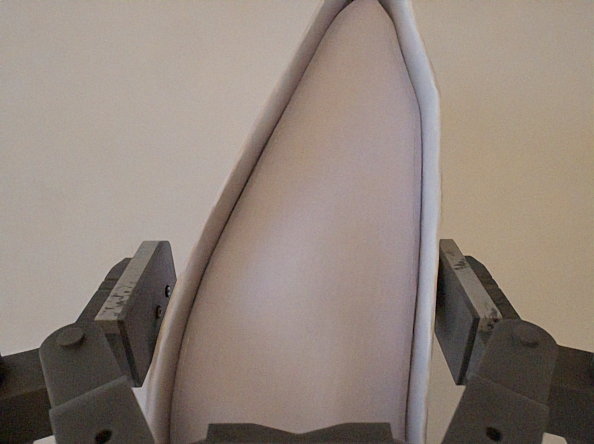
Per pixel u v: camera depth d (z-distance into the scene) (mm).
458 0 203
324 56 143
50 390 75
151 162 198
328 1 132
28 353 90
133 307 99
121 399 68
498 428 63
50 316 189
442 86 197
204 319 122
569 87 193
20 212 198
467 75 197
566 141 189
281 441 69
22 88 209
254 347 111
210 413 113
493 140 191
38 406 84
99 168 199
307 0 208
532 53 197
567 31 198
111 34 211
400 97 137
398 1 134
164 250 122
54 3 216
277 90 125
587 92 192
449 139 192
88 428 63
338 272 116
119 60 208
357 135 132
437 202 115
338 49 142
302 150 132
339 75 140
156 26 210
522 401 67
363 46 142
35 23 214
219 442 69
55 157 202
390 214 126
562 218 183
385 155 131
